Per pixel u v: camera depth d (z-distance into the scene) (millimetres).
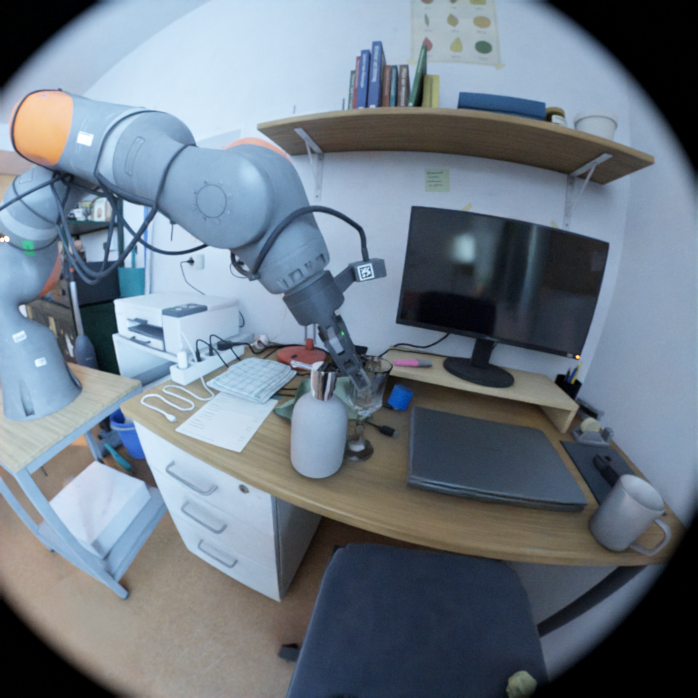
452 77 510
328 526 937
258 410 527
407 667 222
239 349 792
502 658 203
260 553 486
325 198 776
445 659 225
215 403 533
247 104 750
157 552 701
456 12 405
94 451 828
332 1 504
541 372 678
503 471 345
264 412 523
